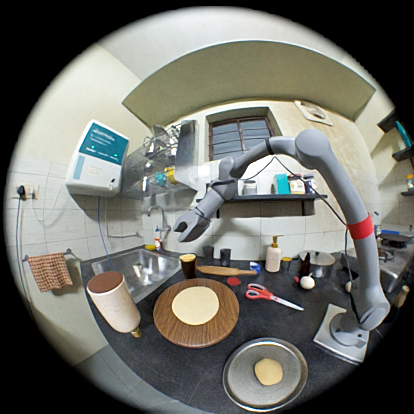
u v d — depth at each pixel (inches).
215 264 19.50
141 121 23.25
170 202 27.04
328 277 7.33
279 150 6.43
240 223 21.14
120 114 13.69
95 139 7.83
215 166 22.74
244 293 10.29
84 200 11.54
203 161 23.73
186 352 2.71
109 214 19.18
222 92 17.51
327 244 14.03
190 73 9.41
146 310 6.33
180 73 8.79
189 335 3.95
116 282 3.46
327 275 7.71
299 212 16.93
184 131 16.34
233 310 6.72
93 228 14.07
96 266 10.30
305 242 16.32
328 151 2.78
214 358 2.34
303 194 12.80
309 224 16.07
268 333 3.94
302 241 16.60
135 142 24.31
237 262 19.83
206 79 12.22
